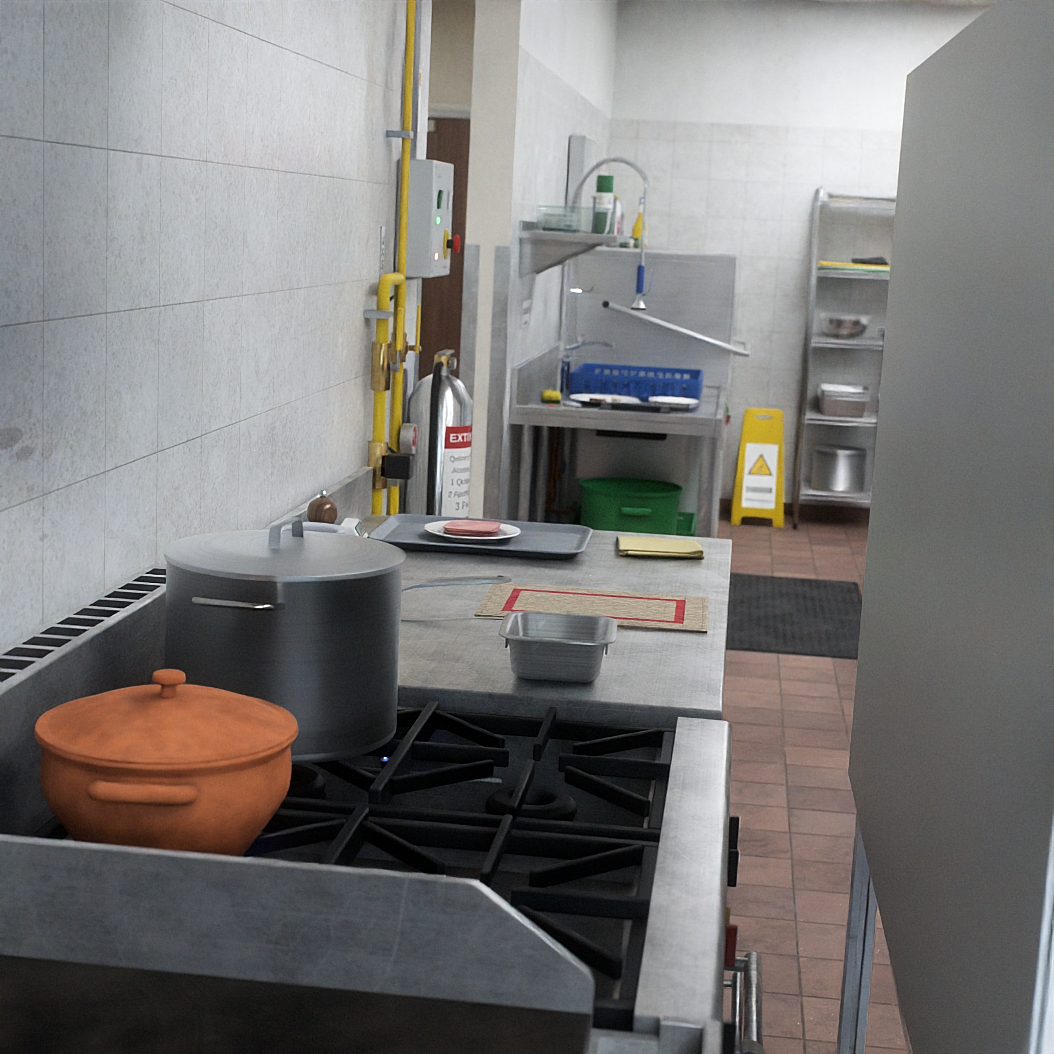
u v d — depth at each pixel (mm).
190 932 1448
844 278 9499
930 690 1754
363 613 2017
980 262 1612
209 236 2588
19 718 1773
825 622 7071
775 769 5125
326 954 1436
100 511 2219
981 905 1381
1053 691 1163
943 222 1898
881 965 3784
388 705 2087
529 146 6179
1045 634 1202
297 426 3186
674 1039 1409
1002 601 1378
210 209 2584
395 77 3829
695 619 2839
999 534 1413
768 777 5047
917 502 1961
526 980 1419
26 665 1824
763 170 9457
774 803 4820
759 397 9660
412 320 4222
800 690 6024
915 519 1969
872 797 2219
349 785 2367
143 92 2269
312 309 3236
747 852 4430
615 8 9329
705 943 1586
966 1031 1411
